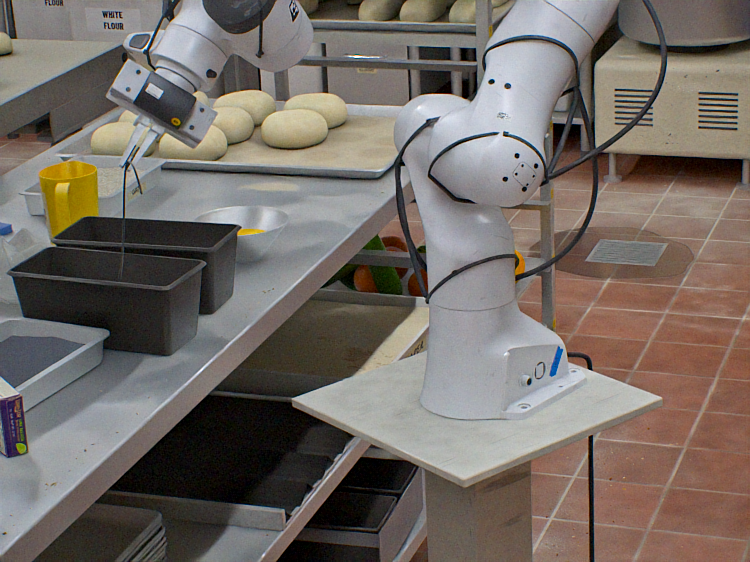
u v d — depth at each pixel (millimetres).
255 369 3234
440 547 2510
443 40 3598
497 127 2240
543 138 2286
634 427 4262
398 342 3372
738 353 4642
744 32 5813
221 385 3268
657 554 3699
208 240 2609
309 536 3238
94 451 2153
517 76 2282
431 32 3625
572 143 6465
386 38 3635
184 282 2409
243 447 3046
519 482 2470
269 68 2418
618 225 5613
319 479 2919
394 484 3470
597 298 5046
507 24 2318
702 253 5345
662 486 3977
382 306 3548
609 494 3953
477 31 3544
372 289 3955
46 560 2571
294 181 3119
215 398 3189
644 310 4946
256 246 2720
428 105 2355
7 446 2141
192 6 2424
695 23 5760
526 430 2350
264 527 2781
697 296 5025
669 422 4279
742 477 4000
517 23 2307
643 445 4171
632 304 4992
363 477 3484
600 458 4119
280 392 3232
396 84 6304
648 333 4793
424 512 3473
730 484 3971
